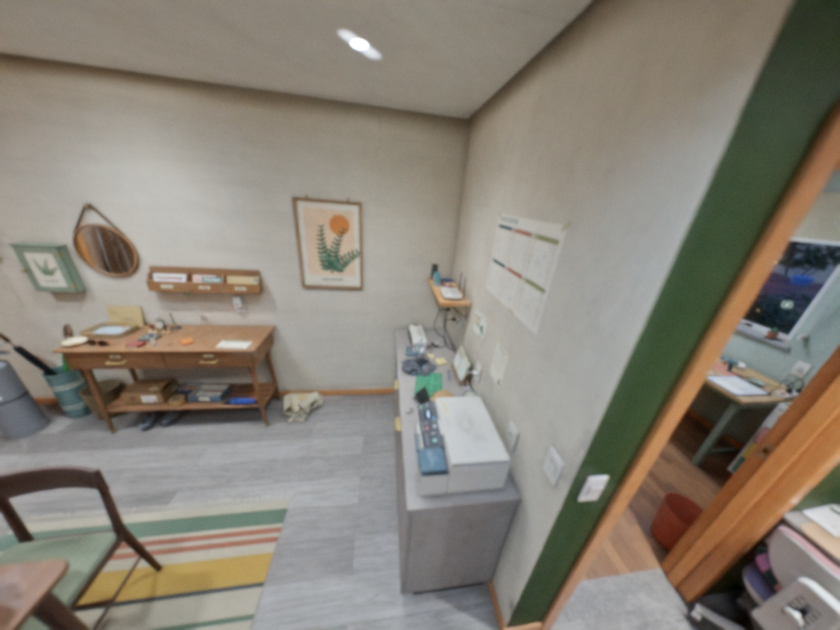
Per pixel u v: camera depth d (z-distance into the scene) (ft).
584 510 3.063
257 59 4.187
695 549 4.668
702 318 2.105
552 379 3.141
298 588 4.590
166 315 7.189
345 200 6.656
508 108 4.394
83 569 3.480
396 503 5.994
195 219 6.372
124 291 6.800
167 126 5.612
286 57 4.040
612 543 5.610
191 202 6.221
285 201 6.481
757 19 1.444
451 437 3.874
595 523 3.225
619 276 2.267
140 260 6.564
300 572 4.783
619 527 5.910
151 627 4.053
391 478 6.516
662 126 1.933
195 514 5.468
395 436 7.034
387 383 9.147
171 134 5.673
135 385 7.054
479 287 5.602
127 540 4.076
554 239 3.141
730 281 1.992
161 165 5.864
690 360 2.283
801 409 3.540
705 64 1.677
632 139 2.167
